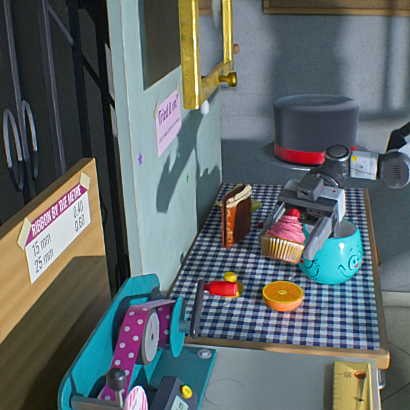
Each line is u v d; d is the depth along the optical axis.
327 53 2.172
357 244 1.062
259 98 2.294
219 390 0.758
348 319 0.997
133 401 0.570
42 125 2.534
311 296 1.072
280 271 1.164
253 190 1.575
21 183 0.739
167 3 1.005
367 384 0.729
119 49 0.807
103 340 0.594
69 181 0.694
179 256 1.183
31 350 0.613
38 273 0.623
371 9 2.060
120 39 0.801
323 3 2.095
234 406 0.728
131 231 0.917
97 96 2.429
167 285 1.100
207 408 0.727
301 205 0.912
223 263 1.205
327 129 1.296
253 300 1.069
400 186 0.949
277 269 1.172
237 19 2.191
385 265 2.459
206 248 1.271
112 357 0.622
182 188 1.182
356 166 0.975
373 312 1.013
